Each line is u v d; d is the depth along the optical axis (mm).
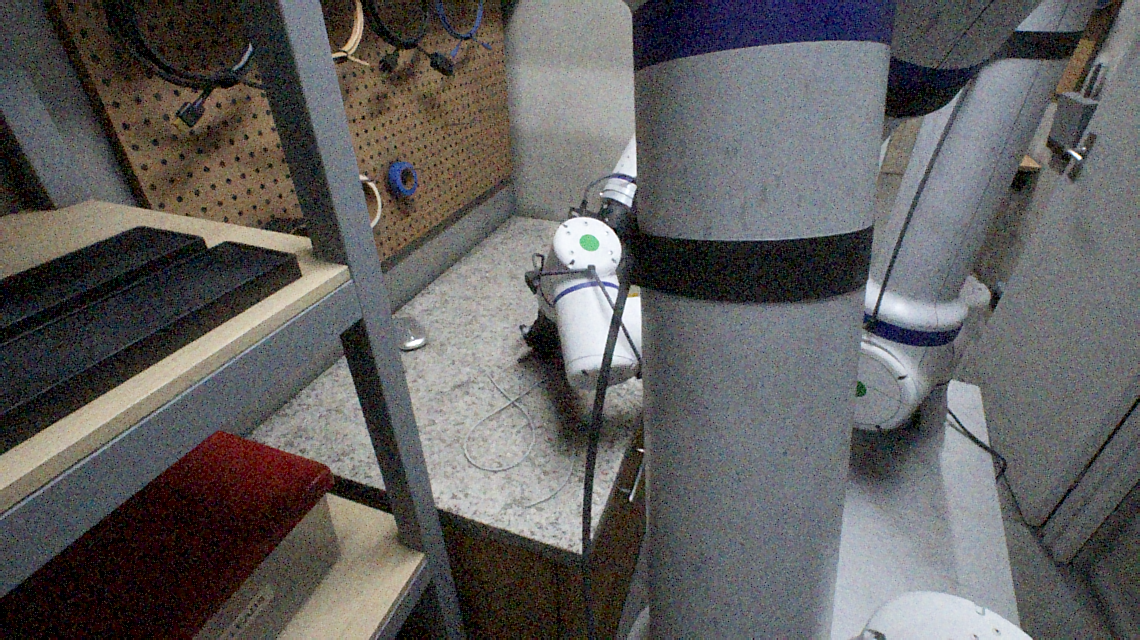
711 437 266
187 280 382
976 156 628
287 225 774
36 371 296
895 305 749
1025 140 618
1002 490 1874
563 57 1358
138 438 306
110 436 294
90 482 287
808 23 203
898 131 4605
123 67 589
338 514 710
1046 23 548
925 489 909
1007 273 2484
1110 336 1521
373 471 797
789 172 220
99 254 417
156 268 412
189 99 660
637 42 249
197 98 669
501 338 1084
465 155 1279
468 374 988
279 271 404
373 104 959
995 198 655
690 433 273
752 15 205
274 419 889
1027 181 2466
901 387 770
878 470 944
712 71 217
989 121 607
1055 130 2226
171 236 446
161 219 525
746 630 294
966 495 899
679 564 304
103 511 296
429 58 1000
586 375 699
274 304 391
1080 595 1560
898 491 906
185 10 637
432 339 1081
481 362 1018
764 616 289
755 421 255
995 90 591
